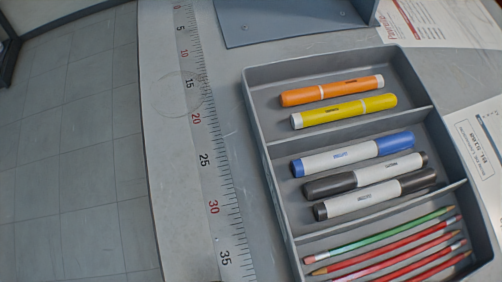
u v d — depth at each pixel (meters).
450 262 0.255
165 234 0.297
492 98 0.349
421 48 0.389
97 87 1.552
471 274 0.221
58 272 1.140
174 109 0.358
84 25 1.798
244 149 0.332
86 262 1.162
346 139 0.322
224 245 0.290
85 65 1.632
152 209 0.309
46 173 1.348
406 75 0.342
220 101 0.360
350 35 0.400
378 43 0.393
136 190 1.297
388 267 0.267
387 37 0.398
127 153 1.374
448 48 0.390
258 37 0.396
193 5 0.438
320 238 0.277
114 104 1.496
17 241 1.197
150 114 0.357
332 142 0.320
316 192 0.287
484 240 0.242
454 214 0.283
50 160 1.378
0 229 1.222
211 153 0.331
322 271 0.265
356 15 0.413
